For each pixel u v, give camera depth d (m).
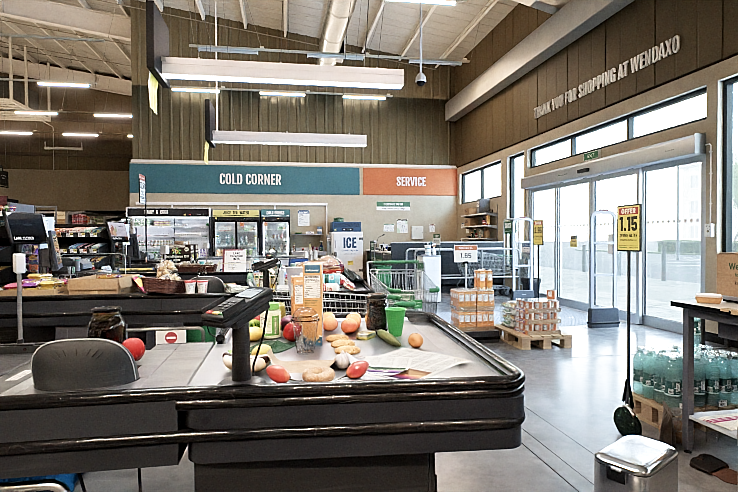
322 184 13.114
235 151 12.810
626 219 3.352
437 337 1.924
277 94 12.802
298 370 1.402
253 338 1.790
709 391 3.098
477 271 5.737
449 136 13.747
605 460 1.842
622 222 3.392
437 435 1.203
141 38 12.379
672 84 6.179
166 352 1.600
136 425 1.124
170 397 1.127
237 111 12.801
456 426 1.193
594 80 7.643
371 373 1.366
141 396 1.116
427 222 13.649
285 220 12.278
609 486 1.828
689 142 5.749
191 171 12.549
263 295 1.248
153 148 12.471
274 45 12.931
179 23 12.498
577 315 7.589
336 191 13.179
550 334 5.429
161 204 12.420
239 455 1.158
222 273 5.110
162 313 3.072
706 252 5.706
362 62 13.301
